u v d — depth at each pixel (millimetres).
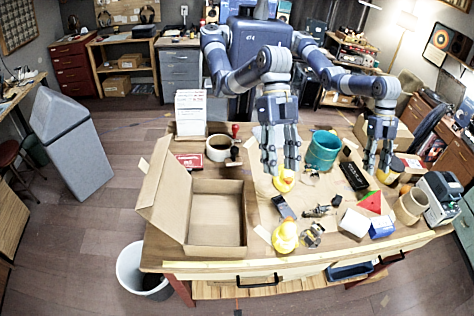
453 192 567
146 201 375
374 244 581
